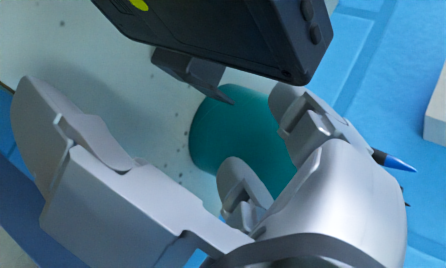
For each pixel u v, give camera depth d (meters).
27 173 0.499
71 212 0.102
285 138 0.203
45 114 0.114
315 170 0.122
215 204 0.352
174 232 0.096
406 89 0.351
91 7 0.192
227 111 0.275
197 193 0.323
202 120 0.282
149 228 0.097
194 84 0.204
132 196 0.099
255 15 0.127
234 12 0.132
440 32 0.361
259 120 0.263
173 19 0.162
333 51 0.399
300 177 0.129
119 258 0.102
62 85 0.194
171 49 0.193
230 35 0.149
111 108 0.225
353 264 0.081
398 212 0.114
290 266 0.088
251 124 0.263
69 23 0.185
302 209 0.105
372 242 0.099
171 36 0.180
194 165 0.308
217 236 0.105
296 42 0.133
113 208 0.098
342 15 0.415
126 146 0.244
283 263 0.089
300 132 0.178
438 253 0.285
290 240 0.090
